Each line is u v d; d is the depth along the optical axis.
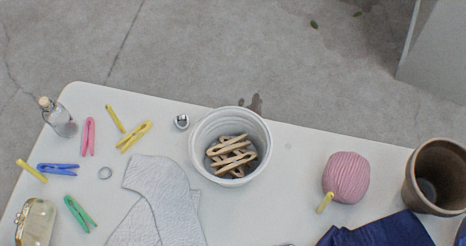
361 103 1.515
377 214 0.570
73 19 1.798
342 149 0.624
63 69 1.655
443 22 1.220
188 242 0.558
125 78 1.618
